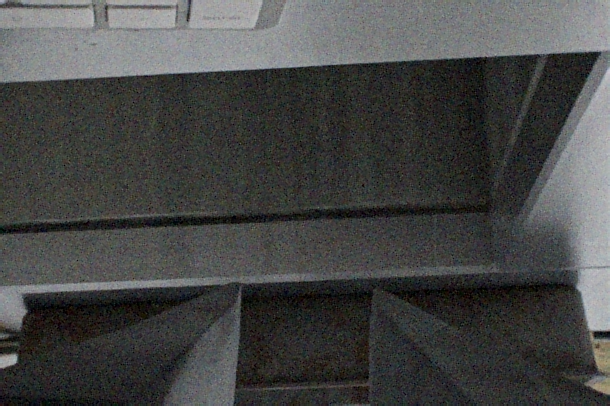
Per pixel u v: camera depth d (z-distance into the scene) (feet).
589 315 3.555
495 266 2.639
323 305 2.917
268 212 2.721
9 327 3.350
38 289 2.726
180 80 2.776
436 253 2.678
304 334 2.902
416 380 0.588
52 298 2.830
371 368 0.699
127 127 2.766
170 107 2.767
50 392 0.481
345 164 2.722
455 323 2.880
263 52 1.205
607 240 2.326
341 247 2.693
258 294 2.884
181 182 2.738
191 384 0.579
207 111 2.761
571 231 2.220
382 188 2.709
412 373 0.596
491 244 2.674
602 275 2.775
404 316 0.649
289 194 2.719
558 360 2.839
